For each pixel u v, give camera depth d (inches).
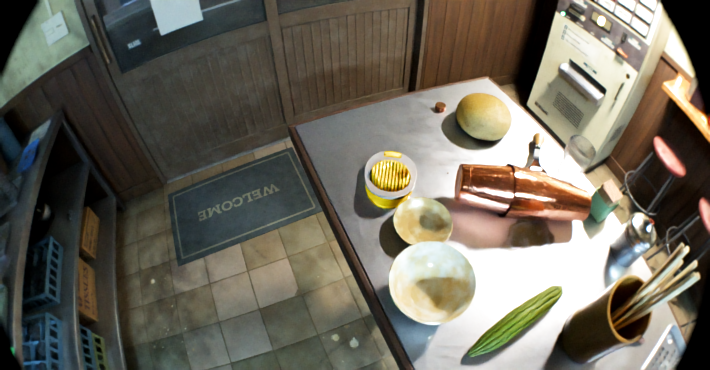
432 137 26.00
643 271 17.64
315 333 51.68
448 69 79.92
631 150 62.11
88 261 52.78
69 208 45.43
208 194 69.05
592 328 13.00
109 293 48.97
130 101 52.82
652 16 32.30
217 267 58.94
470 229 20.89
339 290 56.21
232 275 58.07
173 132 63.60
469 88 30.24
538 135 24.67
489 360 15.76
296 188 69.31
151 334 50.20
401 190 21.71
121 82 48.88
